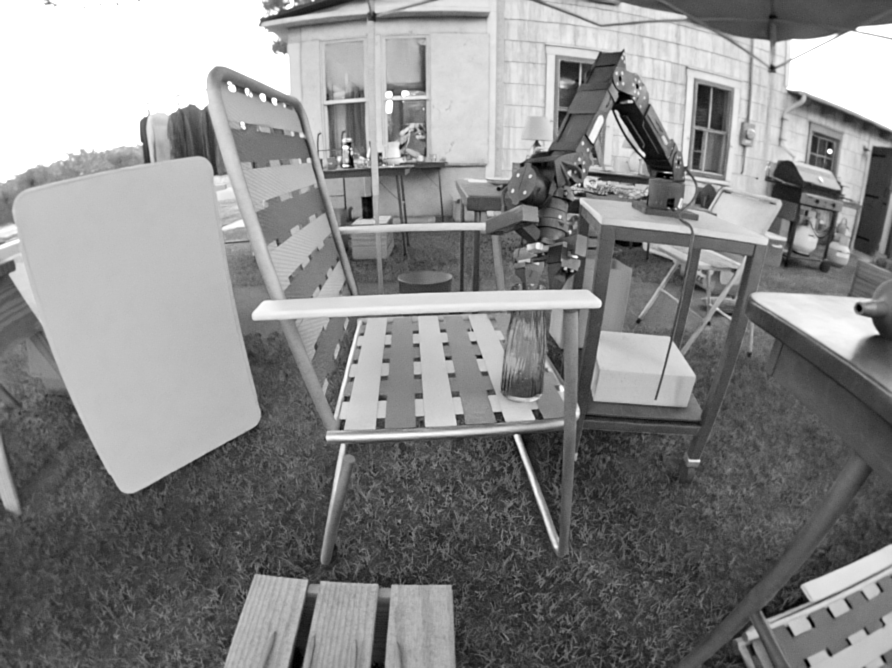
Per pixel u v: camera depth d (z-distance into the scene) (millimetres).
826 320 242
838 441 1088
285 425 1292
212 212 976
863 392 170
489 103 4611
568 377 602
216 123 424
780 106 4460
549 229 659
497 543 887
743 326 818
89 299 763
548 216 660
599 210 887
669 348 850
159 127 2935
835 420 221
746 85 4378
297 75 4359
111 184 736
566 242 616
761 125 4623
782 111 4498
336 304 506
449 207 5195
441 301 513
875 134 4464
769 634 286
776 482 981
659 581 763
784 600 645
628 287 1704
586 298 526
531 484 1061
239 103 514
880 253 5519
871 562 581
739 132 4691
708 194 4862
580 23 4150
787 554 289
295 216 712
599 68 649
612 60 630
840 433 215
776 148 4759
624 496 1010
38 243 630
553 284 641
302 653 618
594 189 1350
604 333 1212
